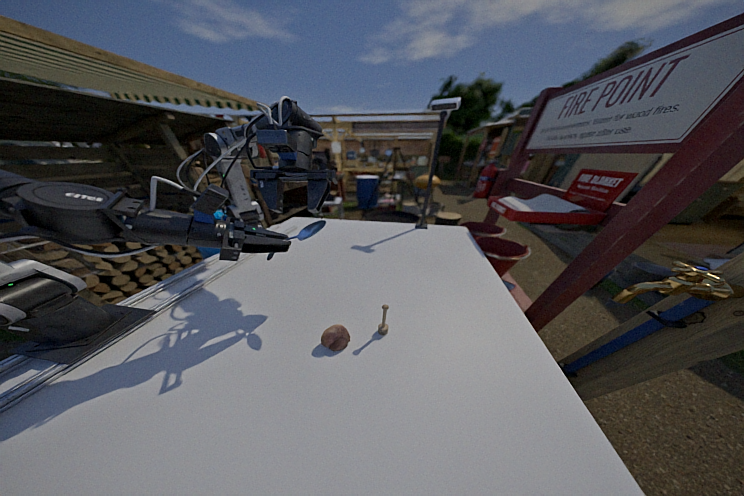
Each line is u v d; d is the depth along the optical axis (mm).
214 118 1522
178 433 249
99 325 357
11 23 1169
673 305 432
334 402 280
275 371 320
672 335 427
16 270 288
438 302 471
